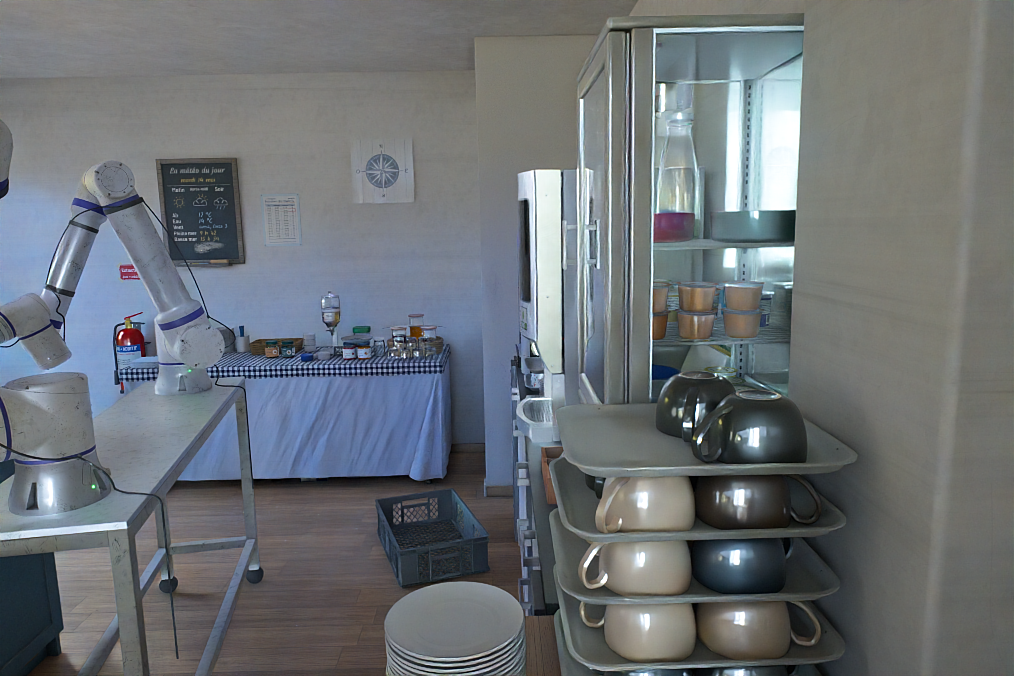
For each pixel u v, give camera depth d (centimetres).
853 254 91.3
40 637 241.1
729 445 88.7
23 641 233.6
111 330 455.1
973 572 75.7
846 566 95.0
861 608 91.2
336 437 404.5
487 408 386.1
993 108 68.1
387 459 406.7
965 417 72.9
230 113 435.0
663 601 88.8
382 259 450.2
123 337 438.1
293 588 297.9
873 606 88.2
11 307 214.1
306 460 406.3
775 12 155.8
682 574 90.9
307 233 447.1
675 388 101.7
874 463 87.2
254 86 432.7
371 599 287.8
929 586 76.6
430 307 455.4
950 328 72.1
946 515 74.7
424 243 449.0
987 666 77.4
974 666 77.4
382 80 433.1
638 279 111.8
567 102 361.4
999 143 68.6
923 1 75.2
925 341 76.2
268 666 245.3
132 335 440.1
